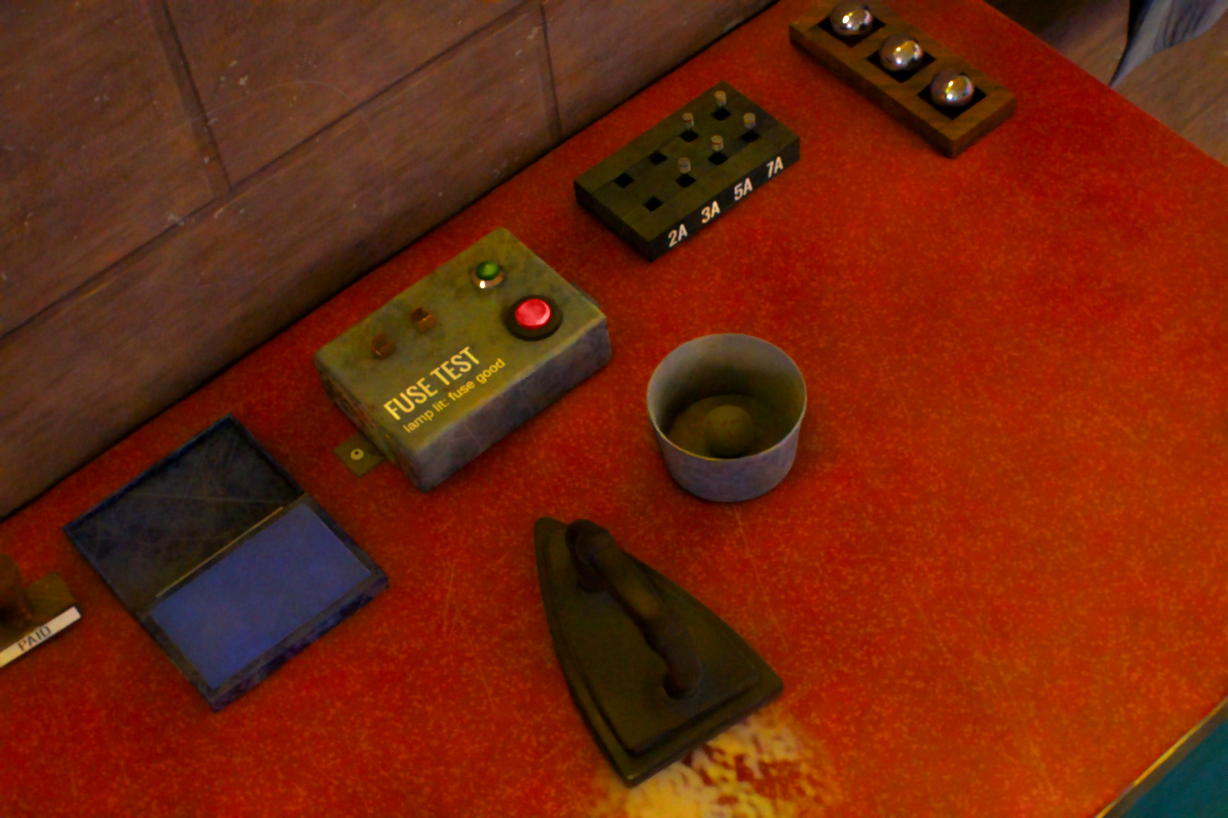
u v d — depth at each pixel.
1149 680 0.953
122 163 0.958
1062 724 0.944
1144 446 1.028
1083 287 1.089
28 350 0.997
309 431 1.077
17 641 0.999
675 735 0.945
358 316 1.119
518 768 0.956
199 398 1.096
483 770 0.956
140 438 1.084
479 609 1.007
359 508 1.047
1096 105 1.163
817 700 0.963
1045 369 1.060
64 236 0.963
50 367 1.016
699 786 0.943
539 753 0.959
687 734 0.945
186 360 1.085
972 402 1.052
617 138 1.178
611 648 0.968
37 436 1.043
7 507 1.063
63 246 0.967
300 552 1.018
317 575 1.010
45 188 0.935
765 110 1.181
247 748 0.973
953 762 0.938
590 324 1.050
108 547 1.043
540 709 0.972
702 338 1.029
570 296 1.061
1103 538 0.999
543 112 1.155
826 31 1.206
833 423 1.052
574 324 1.051
